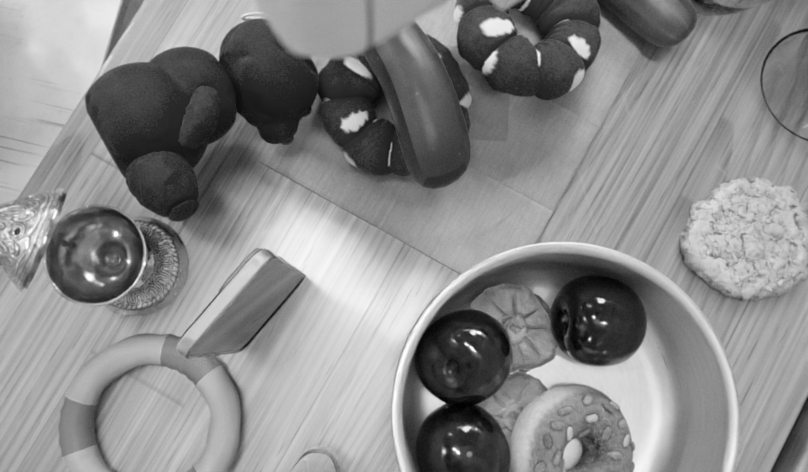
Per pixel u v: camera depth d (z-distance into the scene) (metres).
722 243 0.514
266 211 0.534
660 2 0.502
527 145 0.534
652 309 0.491
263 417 0.515
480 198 0.530
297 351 0.521
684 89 0.544
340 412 0.516
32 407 0.517
